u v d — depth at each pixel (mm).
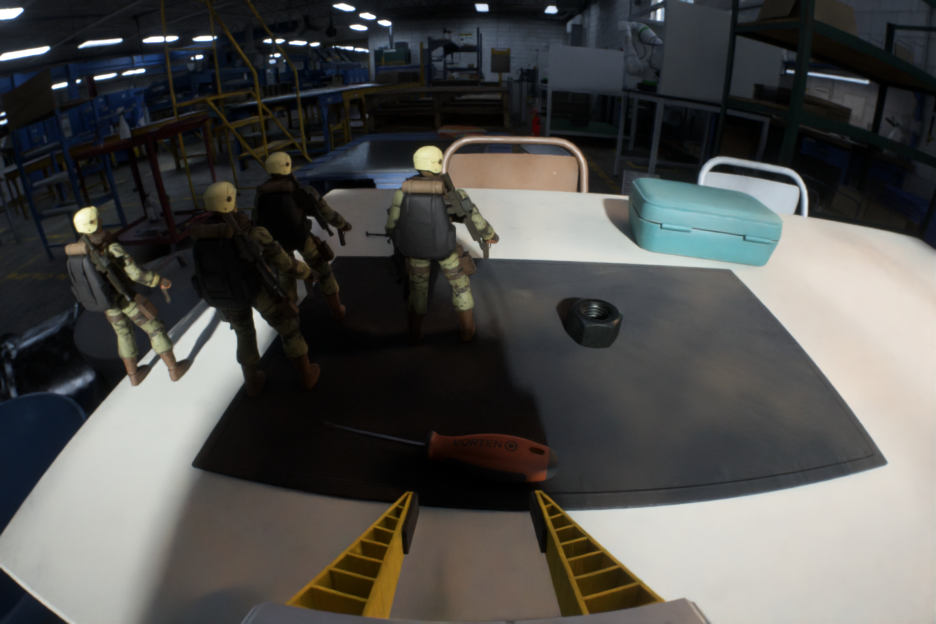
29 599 190
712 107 2494
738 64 2273
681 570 164
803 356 299
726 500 195
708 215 445
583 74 4736
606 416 258
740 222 437
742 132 3092
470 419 259
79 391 722
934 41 1205
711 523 184
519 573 172
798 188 946
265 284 239
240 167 4451
